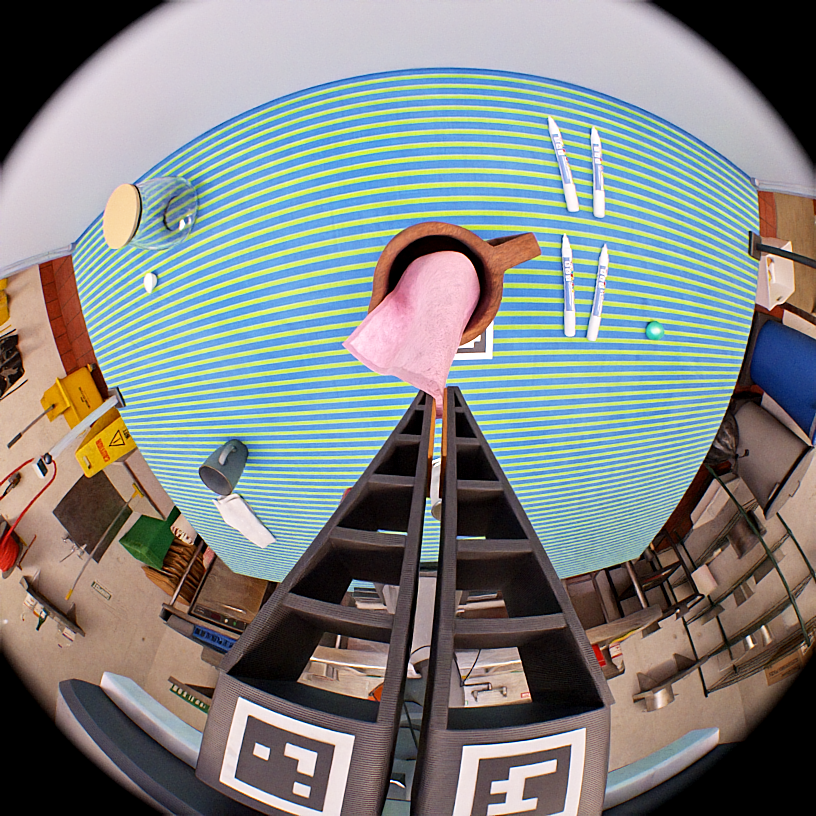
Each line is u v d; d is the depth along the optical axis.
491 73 0.189
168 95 0.098
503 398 0.457
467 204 0.309
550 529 0.645
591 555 0.736
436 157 0.276
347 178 0.295
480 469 0.071
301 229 0.332
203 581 1.609
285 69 0.150
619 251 0.313
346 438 0.514
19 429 0.638
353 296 0.384
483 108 0.227
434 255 0.236
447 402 0.088
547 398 0.452
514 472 0.541
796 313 0.494
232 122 0.225
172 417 0.517
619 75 0.109
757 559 0.772
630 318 0.365
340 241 0.343
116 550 1.415
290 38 0.094
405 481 0.060
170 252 0.333
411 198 0.310
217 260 0.349
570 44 0.089
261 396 0.476
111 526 1.337
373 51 0.149
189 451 0.568
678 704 0.562
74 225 0.212
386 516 0.068
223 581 1.634
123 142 0.125
